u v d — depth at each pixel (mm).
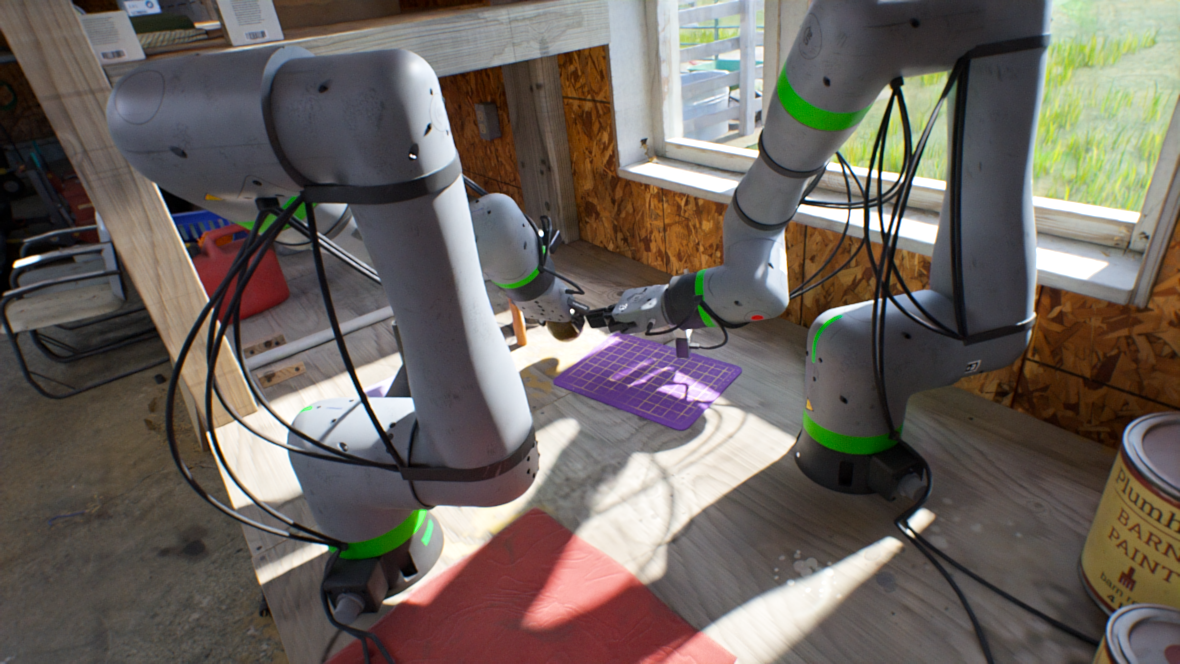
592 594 817
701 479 976
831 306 1261
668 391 1177
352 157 528
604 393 1193
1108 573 715
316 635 812
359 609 798
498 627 791
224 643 2004
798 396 1128
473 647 771
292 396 1308
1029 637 713
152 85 534
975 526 848
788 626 753
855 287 1200
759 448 1022
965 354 843
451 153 570
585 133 1693
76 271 3929
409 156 532
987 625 729
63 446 3044
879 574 800
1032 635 714
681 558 853
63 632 2111
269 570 913
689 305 1110
